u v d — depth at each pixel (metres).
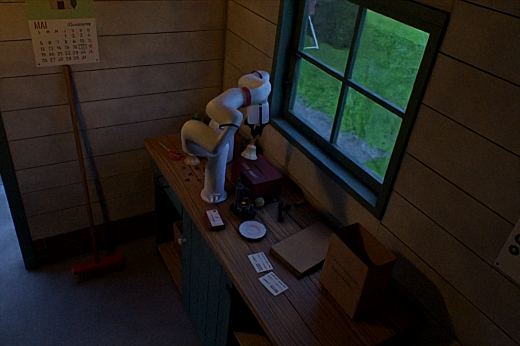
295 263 1.760
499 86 1.213
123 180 2.764
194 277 2.246
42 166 2.446
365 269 1.464
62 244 2.788
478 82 1.265
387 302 1.676
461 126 1.341
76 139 2.374
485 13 1.207
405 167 1.572
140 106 2.554
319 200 2.082
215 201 2.039
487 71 1.235
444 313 1.549
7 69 2.101
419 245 1.589
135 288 2.719
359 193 1.807
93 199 2.728
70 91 2.261
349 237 1.673
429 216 1.521
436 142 1.433
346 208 1.915
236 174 2.169
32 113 2.268
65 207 2.658
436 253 1.527
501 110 1.222
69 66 2.237
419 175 1.523
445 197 1.446
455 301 1.496
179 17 2.389
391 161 1.608
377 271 1.481
